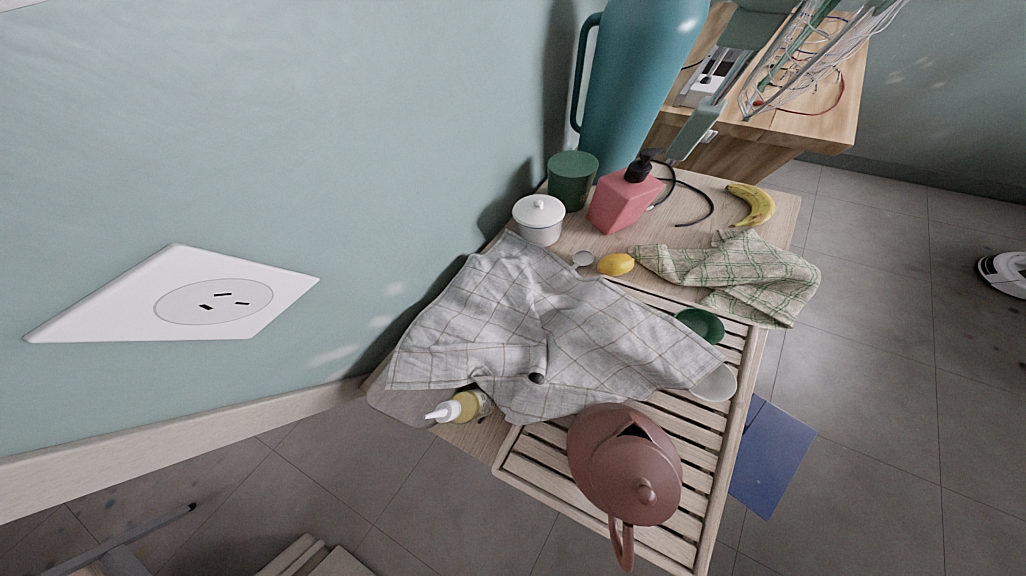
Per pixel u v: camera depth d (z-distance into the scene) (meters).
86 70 0.086
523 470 0.251
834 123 0.614
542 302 0.328
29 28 0.076
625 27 0.248
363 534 0.784
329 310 0.235
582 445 0.208
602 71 0.297
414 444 0.892
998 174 1.189
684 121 0.677
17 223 0.090
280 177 0.147
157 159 0.108
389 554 0.759
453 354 0.292
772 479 0.479
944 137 1.143
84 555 0.640
